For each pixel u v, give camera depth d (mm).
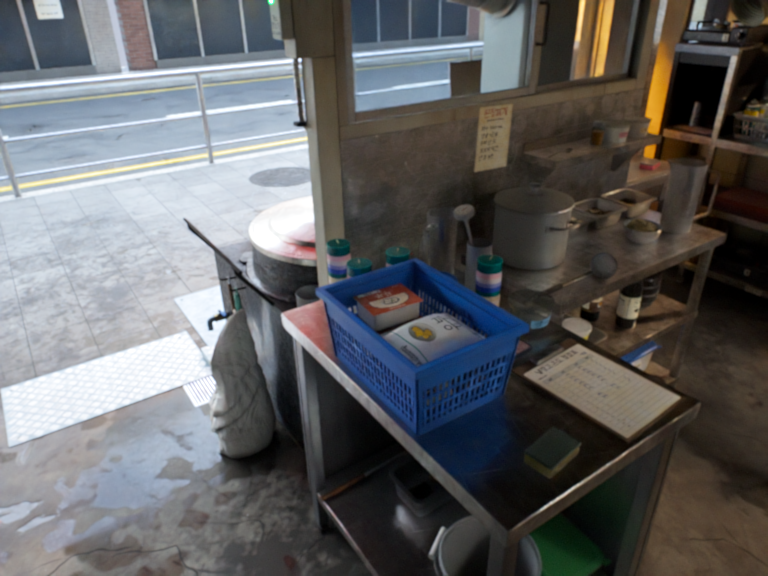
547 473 1072
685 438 2376
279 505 2104
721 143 3121
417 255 1921
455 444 1161
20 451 2370
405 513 1825
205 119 5914
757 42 3001
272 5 1386
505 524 989
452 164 1855
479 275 1463
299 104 1557
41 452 2363
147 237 4360
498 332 1263
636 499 1405
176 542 1971
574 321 2087
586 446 1150
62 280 3743
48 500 2141
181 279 3729
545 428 1198
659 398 1271
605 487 1540
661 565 1866
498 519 998
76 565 1899
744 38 2930
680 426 1247
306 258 2020
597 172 2309
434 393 1147
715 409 2532
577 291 1740
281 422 2394
